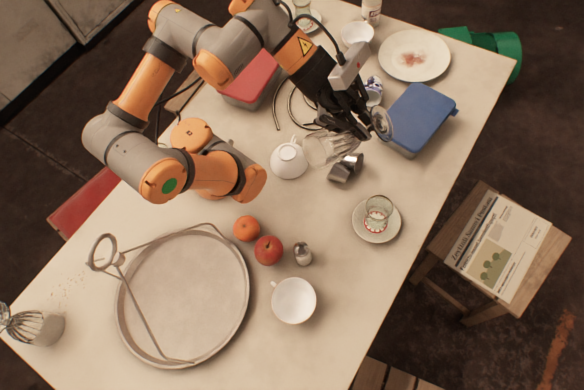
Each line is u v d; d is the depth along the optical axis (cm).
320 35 118.4
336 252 87.9
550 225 113.8
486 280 108.7
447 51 108.4
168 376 79.8
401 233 88.4
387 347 145.6
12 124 212.7
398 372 100.9
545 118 182.5
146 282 88.8
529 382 136.3
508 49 171.2
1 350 158.9
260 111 107.7
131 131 60.0
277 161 95.5
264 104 108.6
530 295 106.1
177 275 88.8
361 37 114.7
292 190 95.9
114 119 59.4
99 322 86.0
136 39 233.3
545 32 205.5
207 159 69.3
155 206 97.6
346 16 120.9
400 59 110.5
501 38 173.0
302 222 91.9
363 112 66.7
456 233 115.6
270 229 91.9
